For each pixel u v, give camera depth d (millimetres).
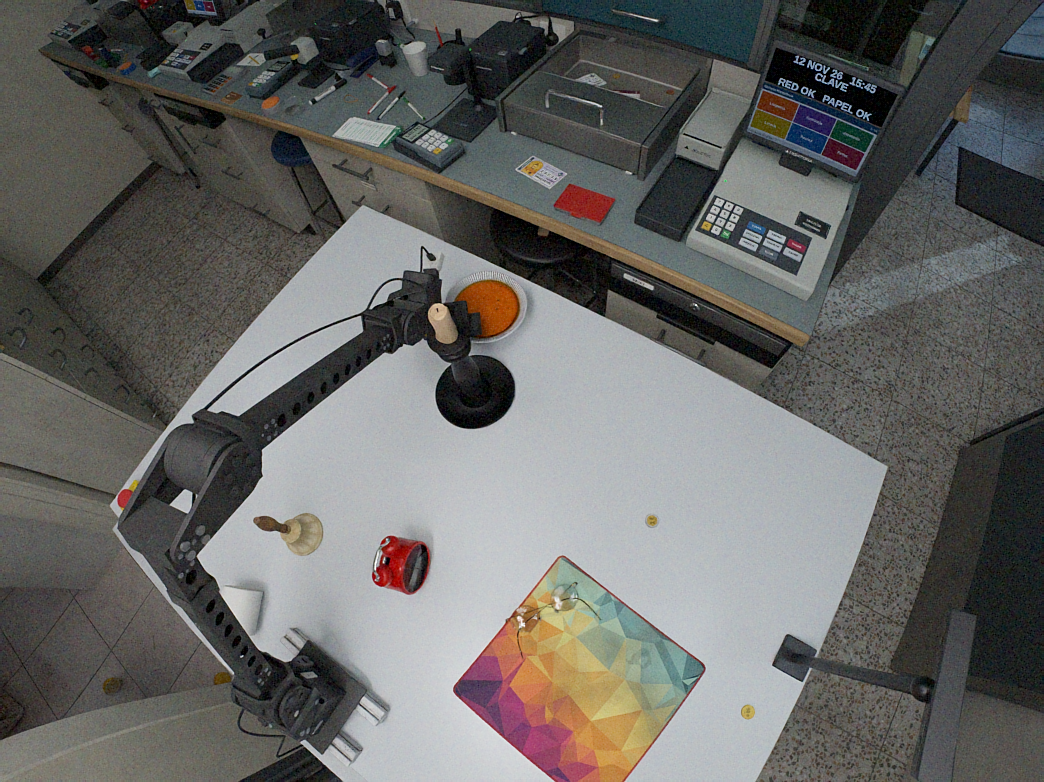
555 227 986
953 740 338
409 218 1424
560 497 856
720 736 669
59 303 2306
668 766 659
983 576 1113
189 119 1584
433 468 898
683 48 1040
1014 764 918
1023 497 1109
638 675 722
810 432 863
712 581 773
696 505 829
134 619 1546
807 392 1714
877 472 818
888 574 1417
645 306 1047
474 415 934
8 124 1919
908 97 817
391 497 881
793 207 880
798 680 687
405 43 1359
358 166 1318
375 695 738
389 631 781
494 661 749
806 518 799
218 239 2333
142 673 1460
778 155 924
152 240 2410
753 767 643
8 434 1135
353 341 666
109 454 1489
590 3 1048
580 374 953
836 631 1366
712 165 953
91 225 2487
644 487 851
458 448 910
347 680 719
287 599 814
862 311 1837
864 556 1452
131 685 1443
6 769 553
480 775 675
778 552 781
